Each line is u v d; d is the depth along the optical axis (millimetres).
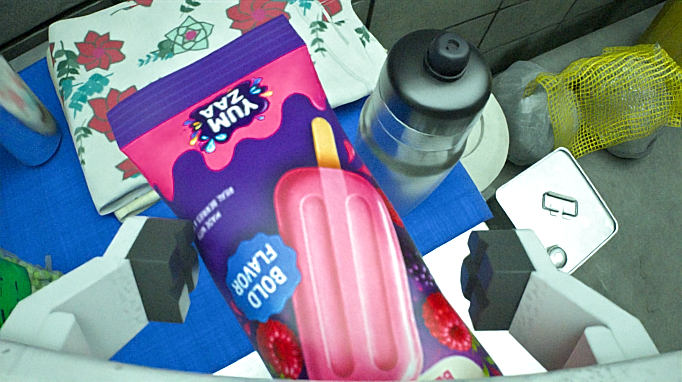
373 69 404
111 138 369
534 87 1130
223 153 100
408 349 84
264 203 93
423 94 222
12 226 352
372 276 90
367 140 282
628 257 1259
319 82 117
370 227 94
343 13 451
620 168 1376
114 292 79
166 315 89
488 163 895
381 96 245
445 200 400
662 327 1181
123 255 82
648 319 1188
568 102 1161
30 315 63
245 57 122
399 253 94
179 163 102
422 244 386
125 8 423
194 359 333
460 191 405
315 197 94
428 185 297
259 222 92
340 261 91
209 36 424
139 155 110
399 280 91
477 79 228
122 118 115
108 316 78
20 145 332
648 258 1264
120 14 417
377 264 91
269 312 87
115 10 417
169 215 374
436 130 233
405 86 224
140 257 82
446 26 982
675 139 1456
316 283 89
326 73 412
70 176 377
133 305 84
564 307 78
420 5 850
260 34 124
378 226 95
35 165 368
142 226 90
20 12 402
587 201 931
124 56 409
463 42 214
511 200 914
